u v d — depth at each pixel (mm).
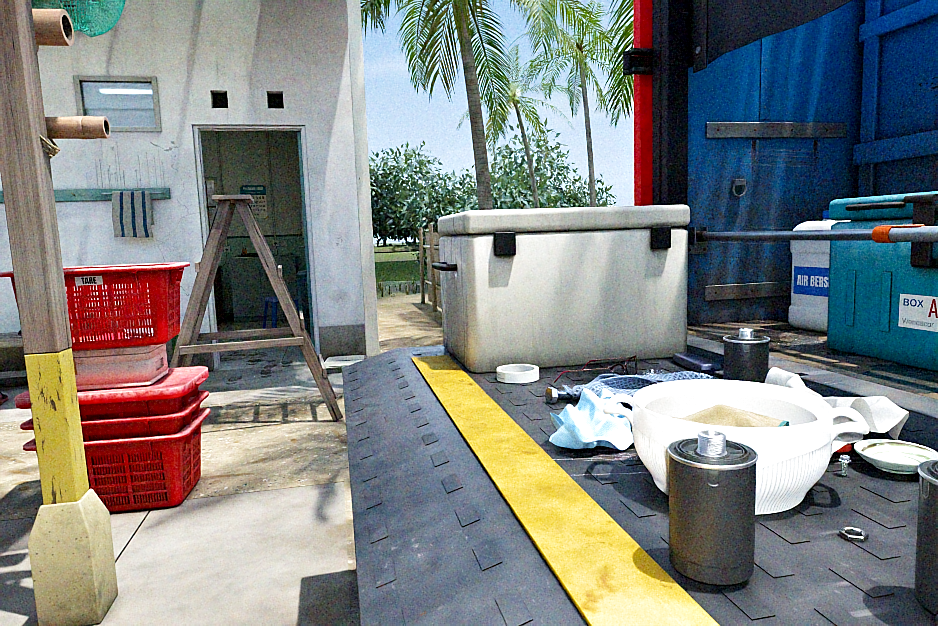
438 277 9089
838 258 1584
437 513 784
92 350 2485
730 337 1154
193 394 2748
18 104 1629
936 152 1868
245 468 2993
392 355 1792
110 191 5001
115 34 4903
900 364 1431
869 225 1488
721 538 554
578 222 1501
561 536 666
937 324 1337
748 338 1140
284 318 8661
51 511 1751
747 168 2107
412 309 9384
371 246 4359
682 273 1576
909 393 1189
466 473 871
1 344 4975
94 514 1820
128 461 2505
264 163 8757
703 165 2071
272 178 8801
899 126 2010
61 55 4841
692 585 578
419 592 633
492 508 755
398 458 1006
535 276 1493
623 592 559
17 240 1665
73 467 1761
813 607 538
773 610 536
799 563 608
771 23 1604
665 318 1579
